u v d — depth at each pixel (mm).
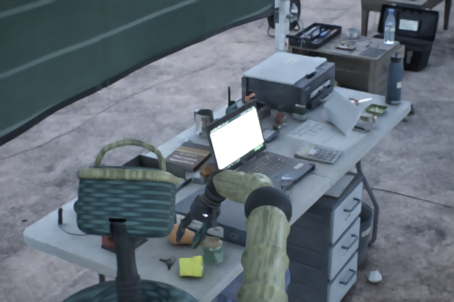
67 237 2647
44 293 3597
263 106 3588
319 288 3320
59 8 2705
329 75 3787
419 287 3605
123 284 1354
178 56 6666
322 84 3723
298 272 3346
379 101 3727
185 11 3367
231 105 3357
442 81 6043
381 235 4019
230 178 2146
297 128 3448
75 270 3763
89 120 5429
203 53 6732
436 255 3845
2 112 2598
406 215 4198
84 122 5398
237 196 2061
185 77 6193
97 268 2517
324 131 3415
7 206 4340
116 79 3078
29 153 4957
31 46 2635
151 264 2493
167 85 6035
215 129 2937
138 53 3170
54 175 4676
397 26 6517
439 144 5007
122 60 3080
